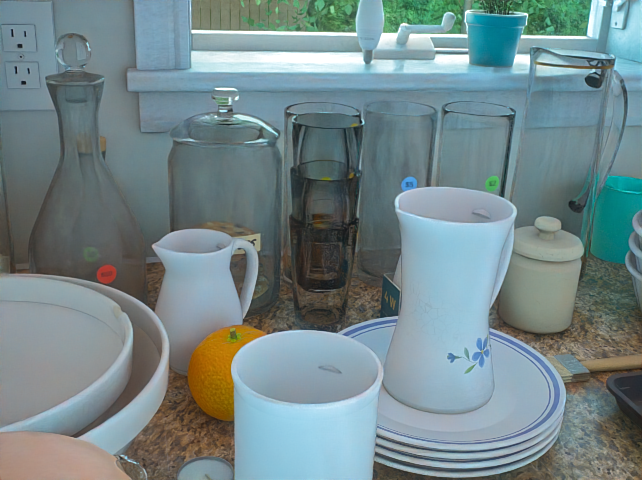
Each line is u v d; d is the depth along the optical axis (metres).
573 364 0.725
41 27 0.822
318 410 0.414
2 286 0.619
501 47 0.967
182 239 0.705
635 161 1.056
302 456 0.425
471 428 0.584
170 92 0.866
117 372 0.496
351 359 0.486
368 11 0.927
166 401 0.659
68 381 0.598
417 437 0.554
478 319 0.592
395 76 0.902
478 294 0.580
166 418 0.635
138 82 0.836
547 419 0.579
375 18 0.929
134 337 0.605
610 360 0.738
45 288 0.617
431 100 0.941
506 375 0.660
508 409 0.611
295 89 0.880
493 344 0.697
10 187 0.878
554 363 0.727
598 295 0.901
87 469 0.177
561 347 0.777
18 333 0.620
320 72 0.885
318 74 0.882
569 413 0.665
